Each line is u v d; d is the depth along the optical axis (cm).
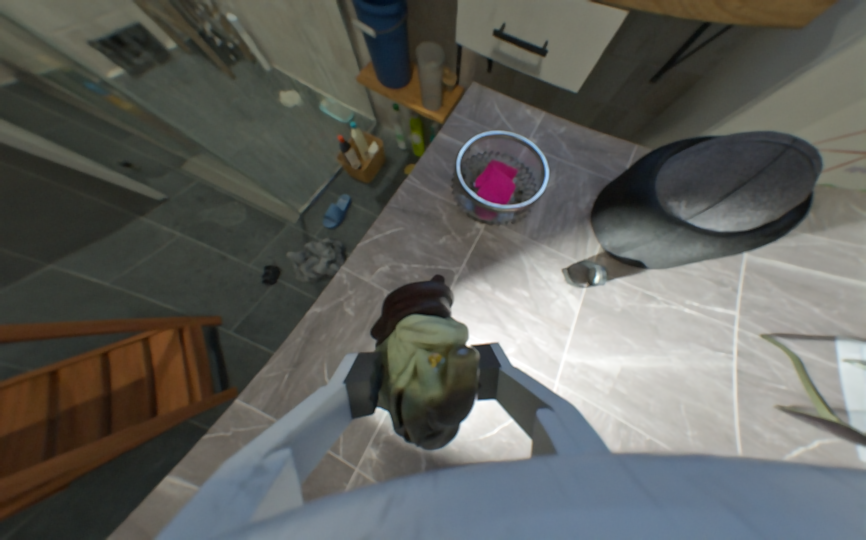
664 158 37.7
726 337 41.1
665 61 69.5
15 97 127.9
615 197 40.8
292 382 34.5
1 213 111.6
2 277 104.3
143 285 105.1
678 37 66.0
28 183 116.0
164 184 120.4
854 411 39.0
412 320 7.6
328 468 31.7
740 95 53.8
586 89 80.1
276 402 33.6
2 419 82.5
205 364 88.8
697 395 37.8
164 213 115.7
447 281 41.0
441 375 6.0
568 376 37.2
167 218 115.0
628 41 68.8
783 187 31.8
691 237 34.2
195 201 118.7
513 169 47.6
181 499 30.8
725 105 55.5
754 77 53.8
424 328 6.7
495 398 7.6
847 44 43.5
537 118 55.7
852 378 40.4
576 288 42.2
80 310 101.4
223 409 92.2
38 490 77.6
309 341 36.4
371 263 41.2
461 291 40.6
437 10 81.8
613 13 45.5
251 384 34.2
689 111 65.4
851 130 50.1
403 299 8.2
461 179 38.6
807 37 49.9
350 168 119.2
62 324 70.1
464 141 52.1
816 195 51.0
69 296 102.9
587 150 53.4
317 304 38.3
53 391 85.0
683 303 42.6
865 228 48.8
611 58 72.3
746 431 36.9
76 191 116.5
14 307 101.3
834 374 40.4
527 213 46.9
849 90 46.4
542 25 49.9
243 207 119.5
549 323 39.8
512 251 43.9
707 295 43.3
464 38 57.6
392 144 139.9
